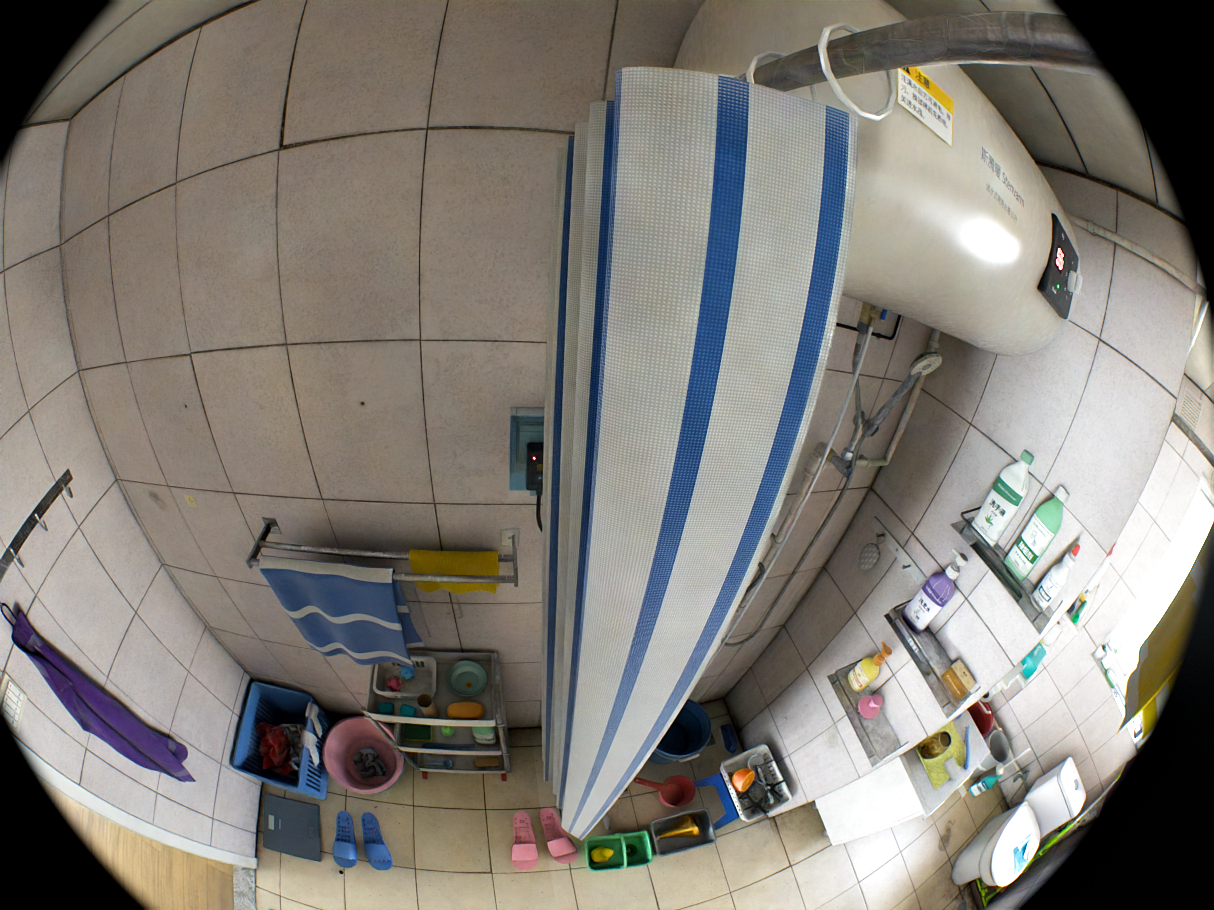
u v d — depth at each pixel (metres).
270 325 0.536
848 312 0.693
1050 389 0.416
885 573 0.895
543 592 0.608
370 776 1.083
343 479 0.714
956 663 0.555
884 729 0.710
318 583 0.664
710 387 0.160
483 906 0.720
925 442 0.794
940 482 0.738
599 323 0.212
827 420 0.830
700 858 0.949
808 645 1.171
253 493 0.692
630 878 0.885
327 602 0.692
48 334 0.280
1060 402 0.390
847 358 0.750
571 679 0.414
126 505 0.617
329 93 0.368
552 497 0.417
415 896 0.693
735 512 0.191
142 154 0.276
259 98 0.329
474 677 1.017
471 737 1.102
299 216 0.461
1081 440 0.336
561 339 0.332
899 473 0.882
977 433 0.628
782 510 0.958
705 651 0.252
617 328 0.157
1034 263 0.235
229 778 0.701
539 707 1.367
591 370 0.227
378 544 0.812
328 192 0.455
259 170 0.399
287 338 0.556
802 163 0.113
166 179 0.332
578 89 0.442
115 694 0.365
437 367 0.637
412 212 0.503
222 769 0.690
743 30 0.220
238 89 0.303
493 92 0.427
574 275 0.252
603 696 0.301
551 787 1.246
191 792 0.467
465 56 0.386
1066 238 0.205
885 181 0.204
